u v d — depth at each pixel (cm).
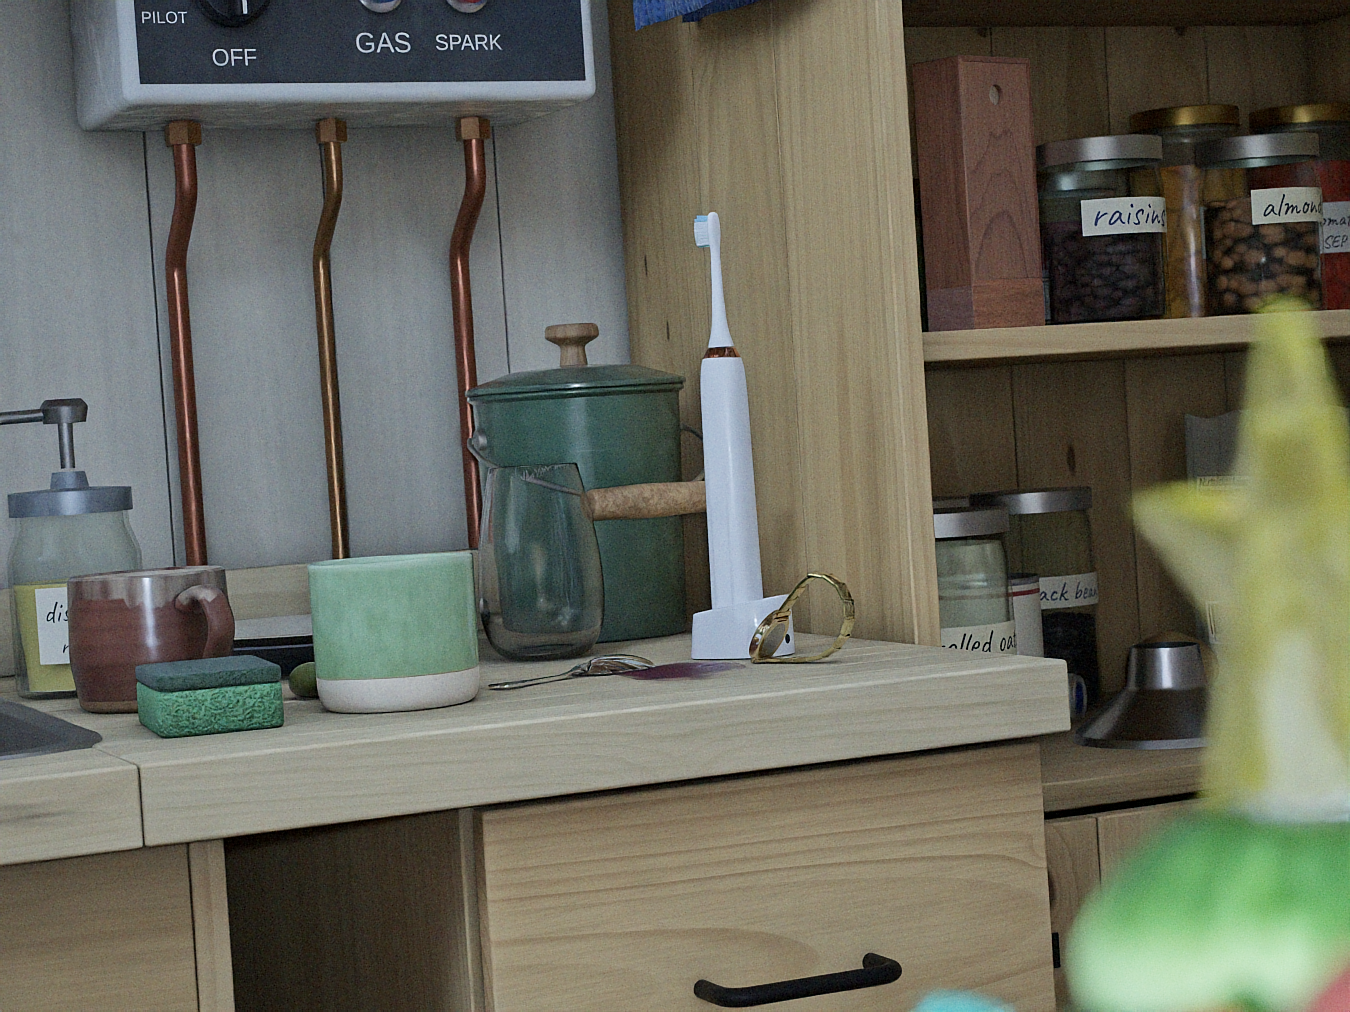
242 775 129.7
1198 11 215.5
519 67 184.9
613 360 204.9
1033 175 186.5
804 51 175.2
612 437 179.2
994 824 149.0
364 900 154.4
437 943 143.0
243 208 193.2
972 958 148.5
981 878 148.7
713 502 162.6
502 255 201.2
